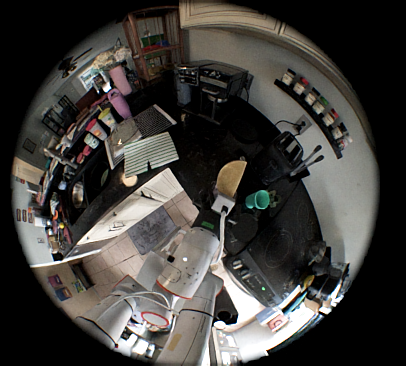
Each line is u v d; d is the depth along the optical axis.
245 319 0.706
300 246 0.364
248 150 0.520
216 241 0.189
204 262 0.156
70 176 0.497
